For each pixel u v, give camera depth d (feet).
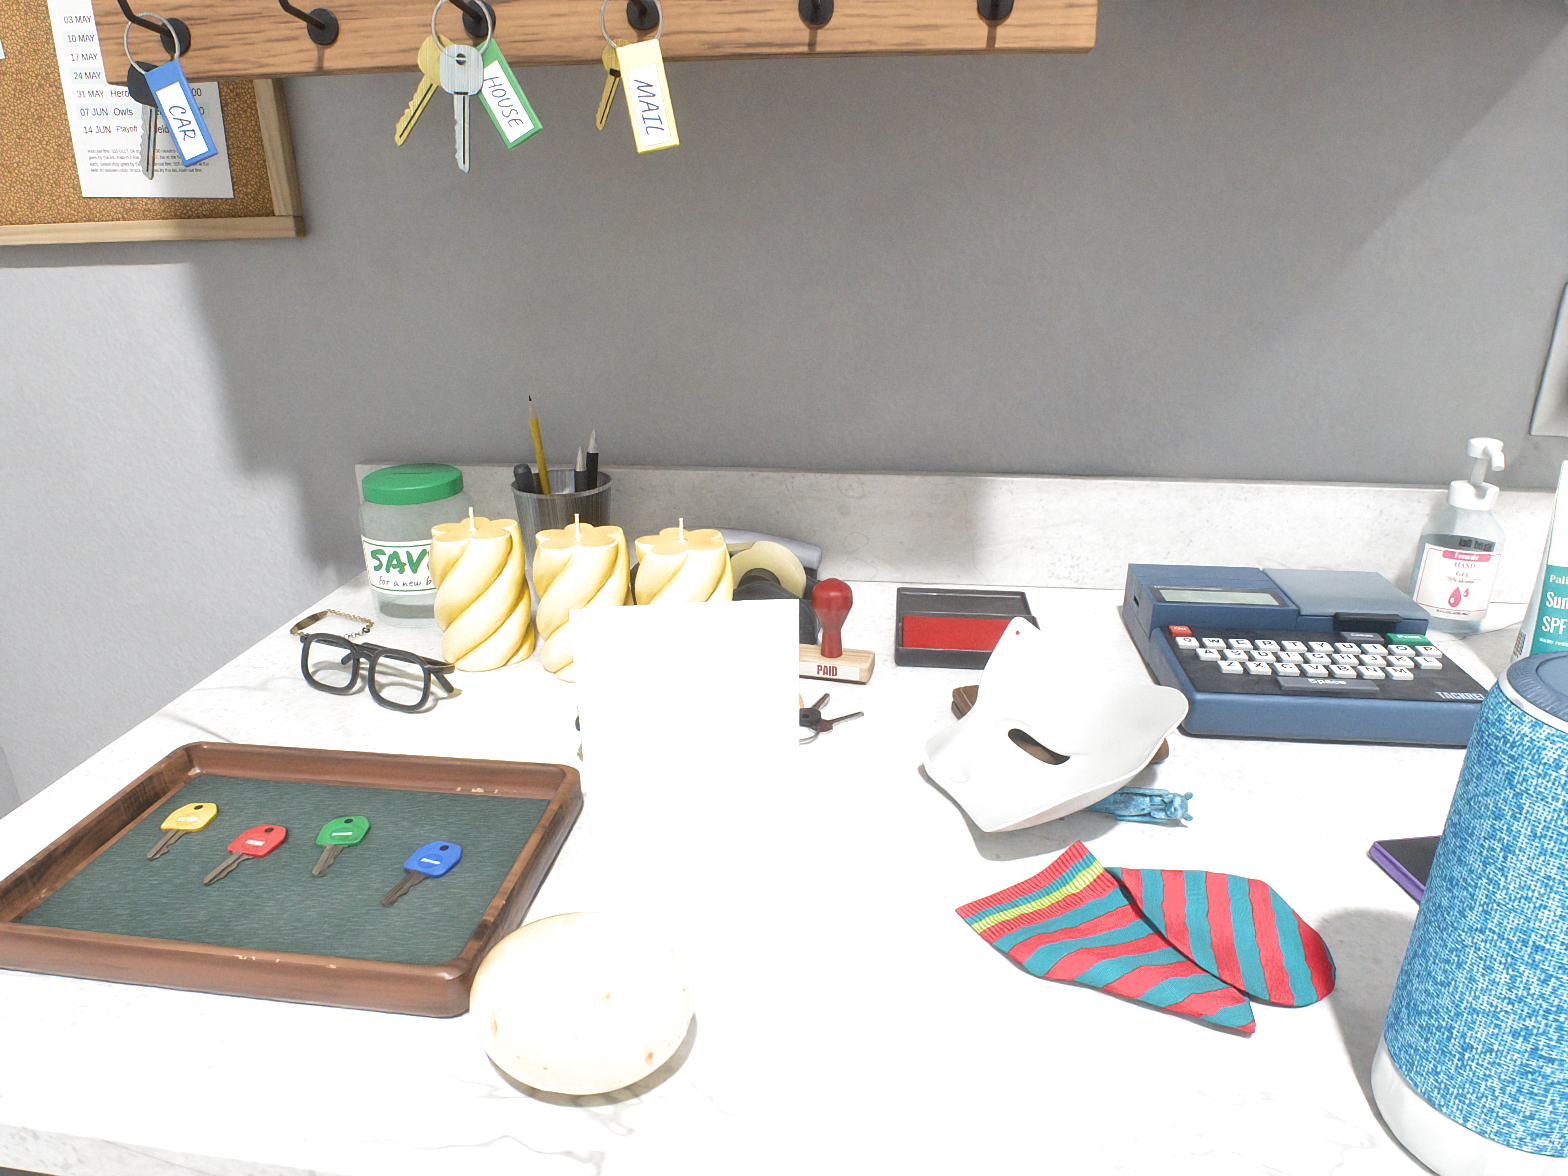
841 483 2.831
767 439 2.880
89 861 1.626
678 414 2.883
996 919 1.515
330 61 1.697
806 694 2.255
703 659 1.414
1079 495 2.764
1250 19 2.355
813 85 2.525
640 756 1.397
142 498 3.192
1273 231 2.521
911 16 1.572
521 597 2.408
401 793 1.826
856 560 2.911
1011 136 2.514
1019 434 2.790
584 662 1.488
